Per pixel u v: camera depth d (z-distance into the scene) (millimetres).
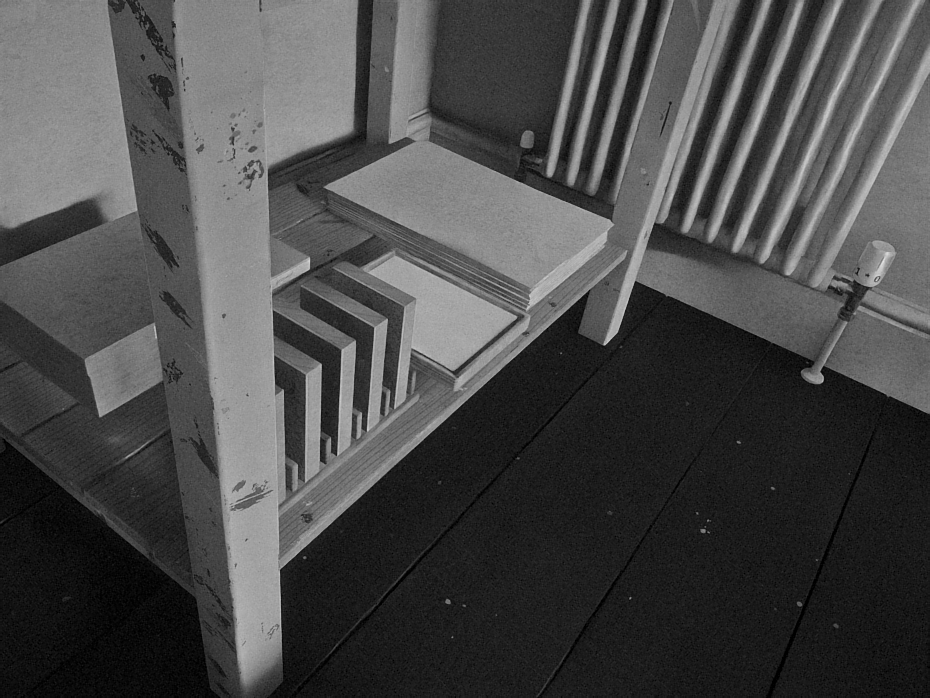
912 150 1198
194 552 676
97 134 1053
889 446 1277
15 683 817
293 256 1097
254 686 794
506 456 1153
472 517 1058
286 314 771
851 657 964
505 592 975
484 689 875
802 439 1263
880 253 1212
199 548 665
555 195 1584
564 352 1362
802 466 1215
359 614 927
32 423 833
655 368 1358
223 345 507
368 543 1005
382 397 870
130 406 869
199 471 592
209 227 448
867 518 1148
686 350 1410
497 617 947
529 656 913
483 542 1028
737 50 1276
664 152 1155
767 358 1421
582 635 942
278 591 740
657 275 1535
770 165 1235
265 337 540
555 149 1444
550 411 1240
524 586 985
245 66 417
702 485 1157
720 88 1320
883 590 1050
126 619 887
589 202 1546
